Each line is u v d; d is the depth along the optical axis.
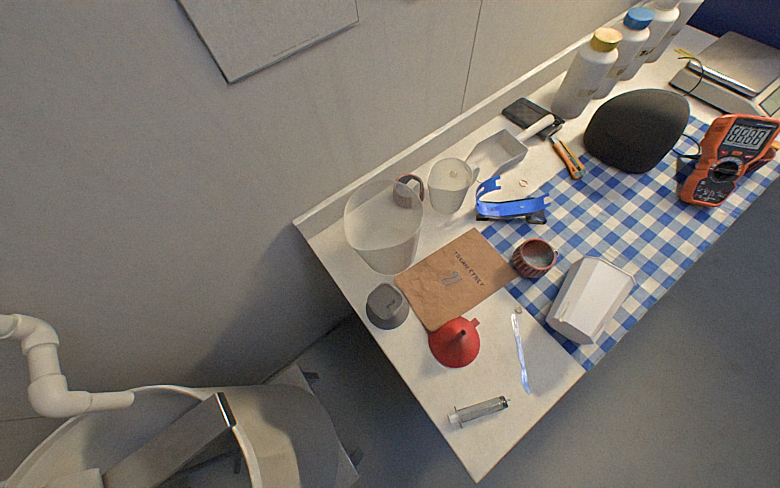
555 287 0.623
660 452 1.181
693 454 1.172
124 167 0.372
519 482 1.166
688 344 1.349
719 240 1.561
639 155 0.677
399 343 0.593
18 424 0.584
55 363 0.401
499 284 0.631
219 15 0.320
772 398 1.238
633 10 0.704
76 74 0.287
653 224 0.674
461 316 0.604
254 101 0.413
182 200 0.454
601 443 1.206
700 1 0.771
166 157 0.394
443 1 0.487
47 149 0.314
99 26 0.274
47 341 0.408
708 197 0.654
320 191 0.642
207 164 0.437
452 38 0.558
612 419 1.240
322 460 0.826
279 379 1.113
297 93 0.444
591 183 0.733
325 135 0.537
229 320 0.794
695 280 1.476
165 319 0.630
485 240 0.680
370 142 0.628
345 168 0.638
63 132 0.312
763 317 1.380
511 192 0.738
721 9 0.954
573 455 1.194
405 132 0.678
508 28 0.638
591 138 0.744
